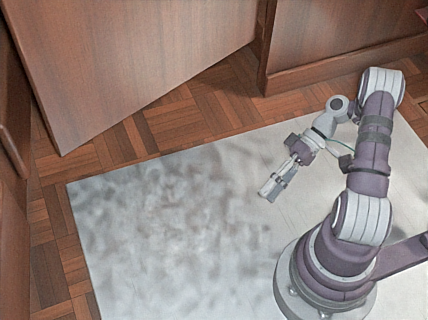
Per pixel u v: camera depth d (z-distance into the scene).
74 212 0.911
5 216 0.713
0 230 0.685
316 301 0.746
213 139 1.051
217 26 0.895
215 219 0.921
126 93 0.833
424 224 0.942
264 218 0.928
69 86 0.728
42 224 0.913
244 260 0.877
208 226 0.911
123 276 0.846
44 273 0.859
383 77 0.680
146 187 0.952
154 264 0.862
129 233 0.893
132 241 0.885
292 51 1.056
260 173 0.987
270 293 0.845
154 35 0.790
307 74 1.122
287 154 1.018
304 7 0.966
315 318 0.778
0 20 0.931
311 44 1.064
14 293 0.701
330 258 0.684
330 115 0.853
